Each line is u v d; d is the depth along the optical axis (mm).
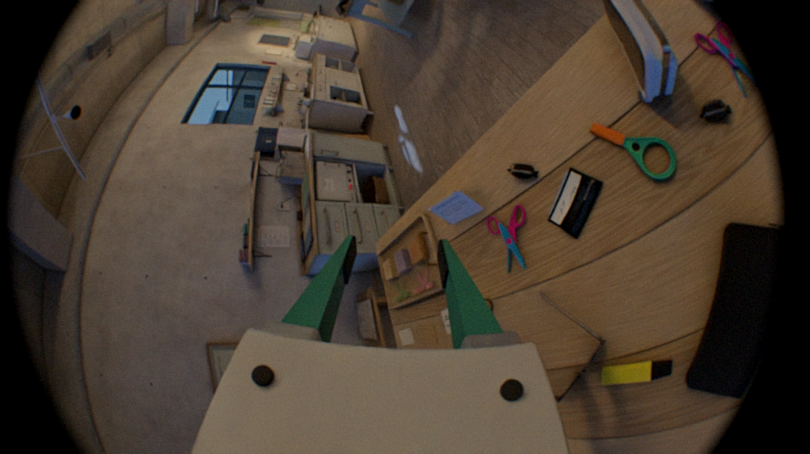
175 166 1677
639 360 182
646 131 190
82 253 770
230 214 1824
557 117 326
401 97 2224
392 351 57
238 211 1875
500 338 78
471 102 1418
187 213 1604
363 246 1764
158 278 1254
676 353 129
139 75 1571
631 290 220
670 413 94
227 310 1483
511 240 415
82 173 571
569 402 268
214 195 1808
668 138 159
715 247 100
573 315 303
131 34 943
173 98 1897
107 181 1150
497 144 452
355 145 2223
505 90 1168
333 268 120
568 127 310
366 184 2435
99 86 828
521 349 55
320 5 4523
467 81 1430
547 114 342
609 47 202
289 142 2251
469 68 1399
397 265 743
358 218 1802
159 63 1820
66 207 680
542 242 368
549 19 791
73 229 721
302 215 2066
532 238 387
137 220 1288
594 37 219
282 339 57
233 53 2745
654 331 173
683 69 98
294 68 3199
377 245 949
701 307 109
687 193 143
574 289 308
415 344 704
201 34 2478
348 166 2117
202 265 1518
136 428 532
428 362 54
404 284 754
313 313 92
